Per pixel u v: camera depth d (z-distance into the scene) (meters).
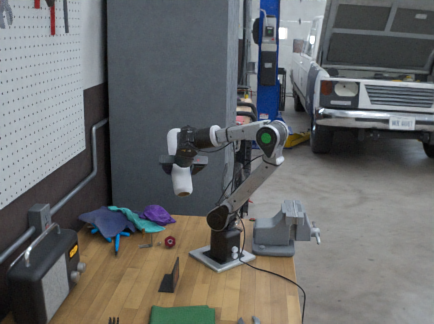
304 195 4.582
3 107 1.052
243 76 11.980
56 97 1.355
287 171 5.351
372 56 6.242
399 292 2.832
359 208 4.255
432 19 5.541
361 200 4.461
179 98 1.783
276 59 6.135
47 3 1.170
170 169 1.488
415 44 5.951
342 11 5.615
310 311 2.651
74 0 1.434
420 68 6.364
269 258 1.380
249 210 4.181
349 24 5.788
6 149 1.077
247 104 3.520
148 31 1.726
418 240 3.576
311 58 6.572
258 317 1.085
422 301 2.719
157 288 1.203
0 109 1.039
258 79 6.226
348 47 6.144
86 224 1.585
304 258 3.301
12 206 1.147
